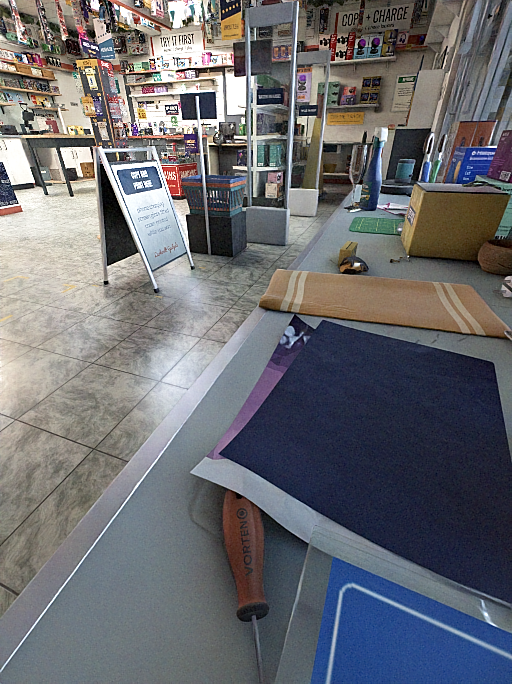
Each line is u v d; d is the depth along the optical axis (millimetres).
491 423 293
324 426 291
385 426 290
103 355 1338
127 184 1685
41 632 170
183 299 1810
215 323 1570
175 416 303
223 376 355
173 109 7093
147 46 6618
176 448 272
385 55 5258
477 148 918
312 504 225
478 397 323
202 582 189
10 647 165
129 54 6697
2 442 952
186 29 6236
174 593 185
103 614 177
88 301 1794
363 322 459
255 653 163
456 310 480
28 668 159
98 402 1097
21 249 2675
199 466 230
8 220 3677
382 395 326
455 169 1011
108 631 170
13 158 5805
